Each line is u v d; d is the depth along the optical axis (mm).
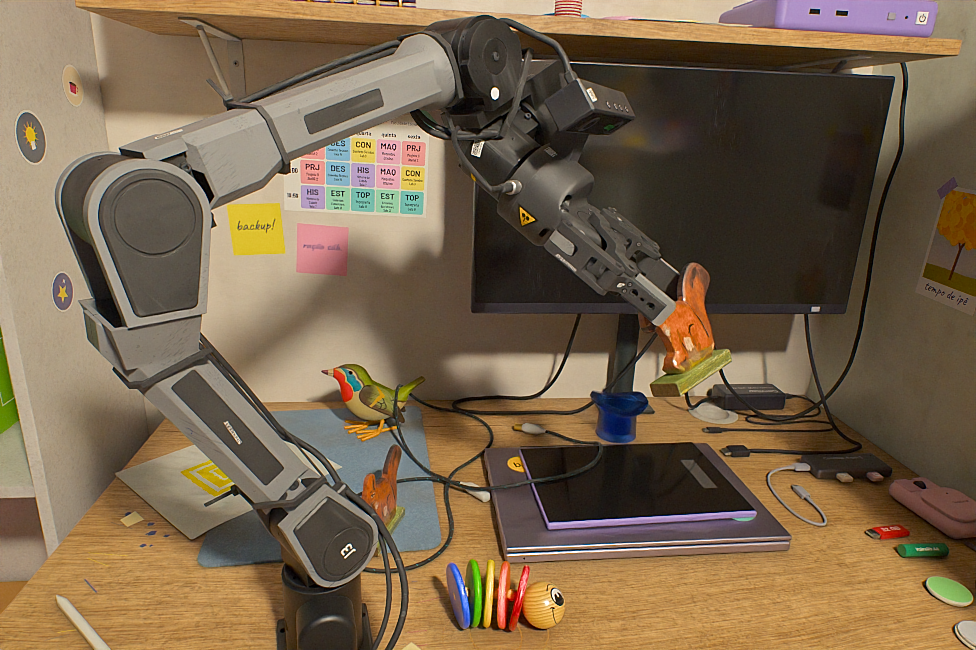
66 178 367
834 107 813
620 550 677
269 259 962
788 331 1099
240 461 429
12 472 765
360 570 506
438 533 708
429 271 995
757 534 698
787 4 750
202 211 356
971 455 805
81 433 812
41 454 726
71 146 789
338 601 502
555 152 512
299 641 481
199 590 615
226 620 580
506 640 569
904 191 915
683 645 571
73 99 793
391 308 1007
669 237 840
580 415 1019
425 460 859
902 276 919
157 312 352
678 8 920
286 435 520
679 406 1066
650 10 916
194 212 353
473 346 1042
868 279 950
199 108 888
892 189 938
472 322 1029
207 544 675
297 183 932
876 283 971
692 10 923
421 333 1025
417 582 636
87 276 388
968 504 744
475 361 1050
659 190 820
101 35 848
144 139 379
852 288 1024
